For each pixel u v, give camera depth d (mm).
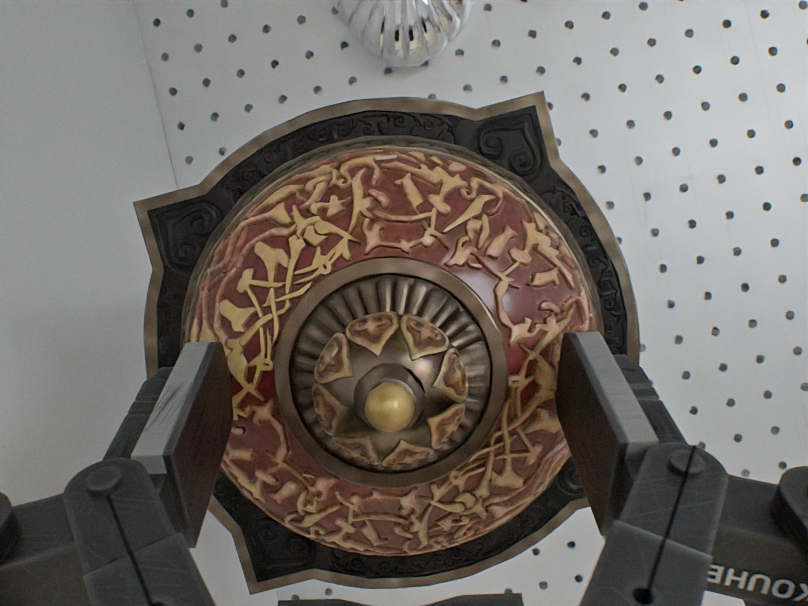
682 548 80
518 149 169
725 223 440
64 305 297
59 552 94
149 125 440
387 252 139
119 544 88
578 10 440
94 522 92
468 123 168
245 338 142
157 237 170
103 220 350
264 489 152
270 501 155
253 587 178
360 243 140
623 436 107
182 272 171
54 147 318
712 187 439
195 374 125
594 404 119
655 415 118
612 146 443
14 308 263
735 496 100
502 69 446
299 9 454
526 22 443
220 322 148
